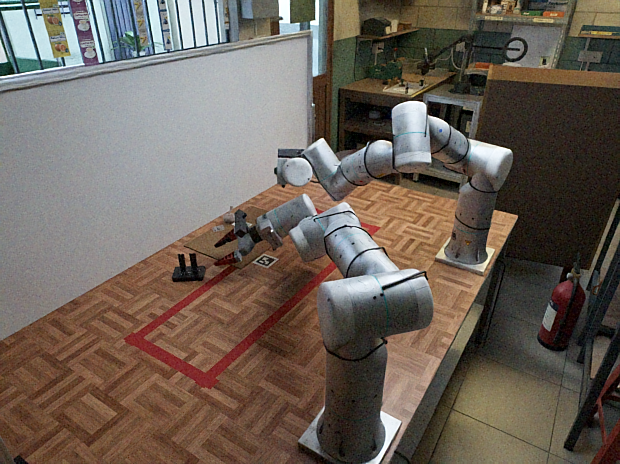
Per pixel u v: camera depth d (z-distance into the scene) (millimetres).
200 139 1760
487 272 1618
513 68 2585
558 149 2362
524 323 2506
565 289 2180
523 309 2610
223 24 2815
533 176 2471
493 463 1789
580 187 2413
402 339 1321
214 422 1076
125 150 1488
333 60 3834
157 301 1472
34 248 1321
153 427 1064
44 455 1001
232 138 1916
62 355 1263
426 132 1217
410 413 1099
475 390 2103
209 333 1341
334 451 976
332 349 845
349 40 3974
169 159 1657
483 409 2011
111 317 1403
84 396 1141
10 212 1235
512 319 2535
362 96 3958
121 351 1277
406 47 4843
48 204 1319
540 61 4093
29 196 1267
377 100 3899
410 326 825
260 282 1563
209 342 1309
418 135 1204
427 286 826
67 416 1090
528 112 2328
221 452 1008
